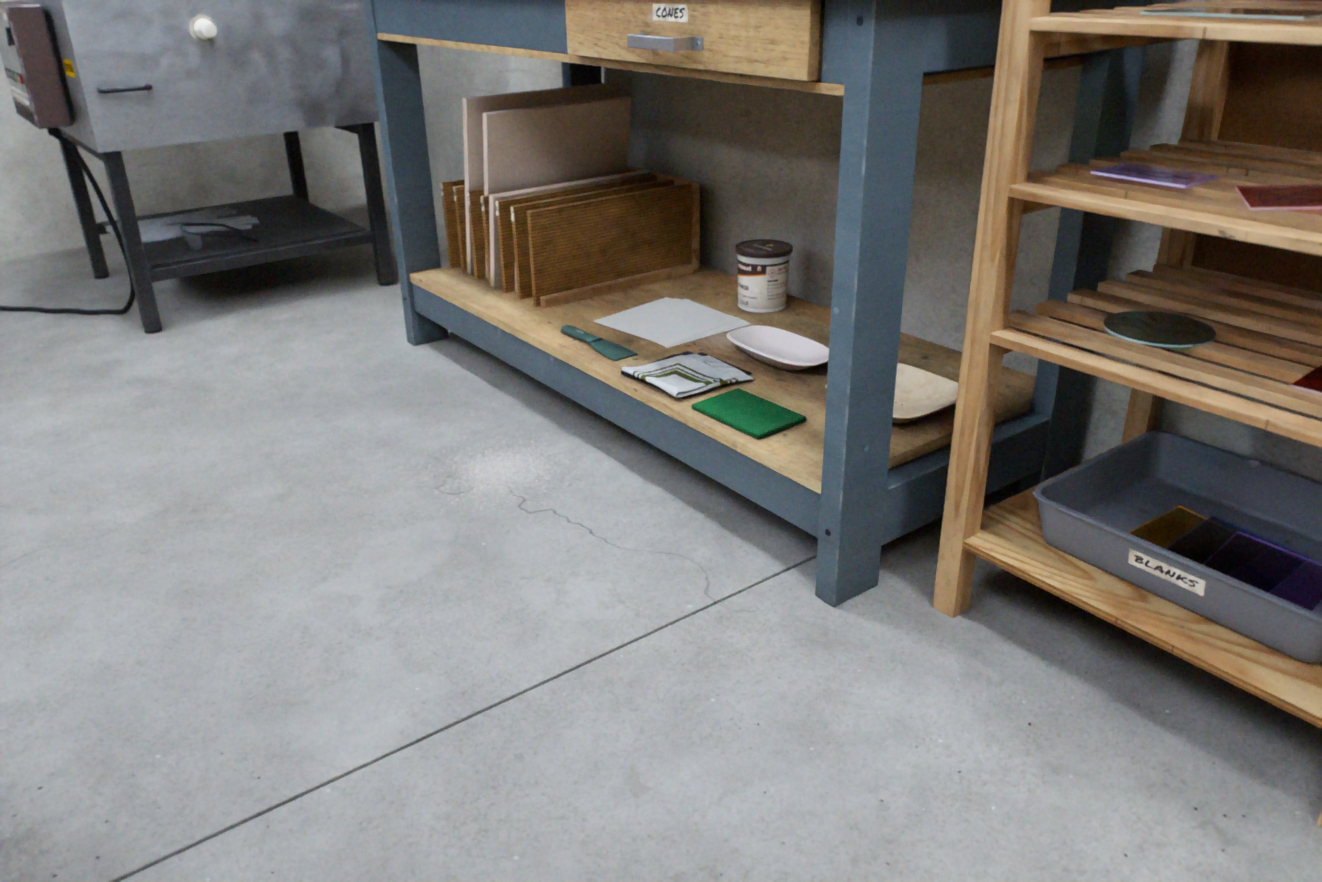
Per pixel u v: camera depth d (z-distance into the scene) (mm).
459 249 2324
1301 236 909
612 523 1609
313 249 2644
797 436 1487
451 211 2281
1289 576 1219
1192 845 1015
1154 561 1171
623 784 1104
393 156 2178
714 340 1860
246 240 2645
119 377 2216
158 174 3306
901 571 1470
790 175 2044
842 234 1194
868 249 1191
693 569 1485
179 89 2321
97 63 2210
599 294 2117
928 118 1744
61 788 1115
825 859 1008
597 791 1096
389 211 3612
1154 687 1231
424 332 2360
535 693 1243
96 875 1007
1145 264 1508
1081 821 1046
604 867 1005
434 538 1578
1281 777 1095
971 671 1265
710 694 1235
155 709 1230
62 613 1415
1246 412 982
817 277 2061
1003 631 1337
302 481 1759
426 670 1287
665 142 2336
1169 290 1359
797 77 1165
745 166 2143
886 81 1118
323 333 2450
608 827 1050
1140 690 1227
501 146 2095
